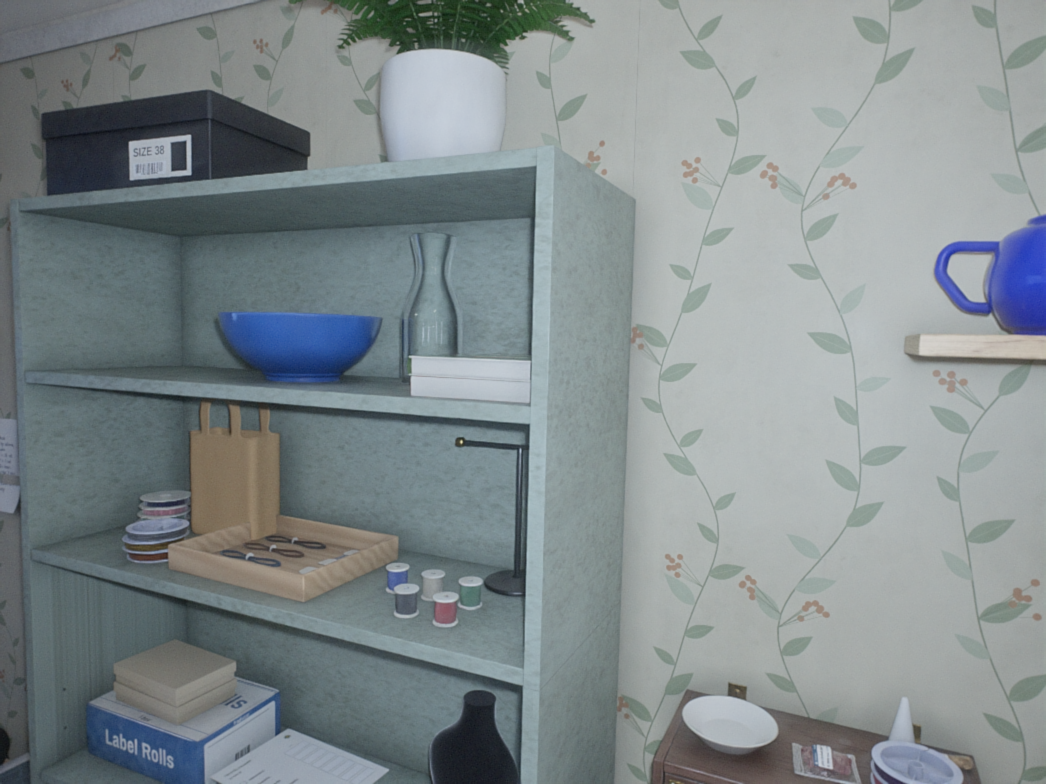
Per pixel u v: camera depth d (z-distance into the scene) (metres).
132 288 1.187
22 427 1.047
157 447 1.248
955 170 0.781
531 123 0.991
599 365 0.819
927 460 0.811
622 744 0.994
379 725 1.145
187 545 1.007
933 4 0.779
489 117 0.791
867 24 0.807
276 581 0.896
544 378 0.683
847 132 0.823
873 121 0.811
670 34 0.902
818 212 0.842
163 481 1.263
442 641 0.776
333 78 1.131
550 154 0.665
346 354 0.933
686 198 0.907
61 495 1.099
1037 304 0.628
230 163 0.927
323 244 1.130
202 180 0.902
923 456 0.812
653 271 0.931
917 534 0.820
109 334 1.155
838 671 0.866
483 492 1.034
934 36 0.781
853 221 0.827
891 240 0.812
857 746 0.823
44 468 1.073
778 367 0.873
